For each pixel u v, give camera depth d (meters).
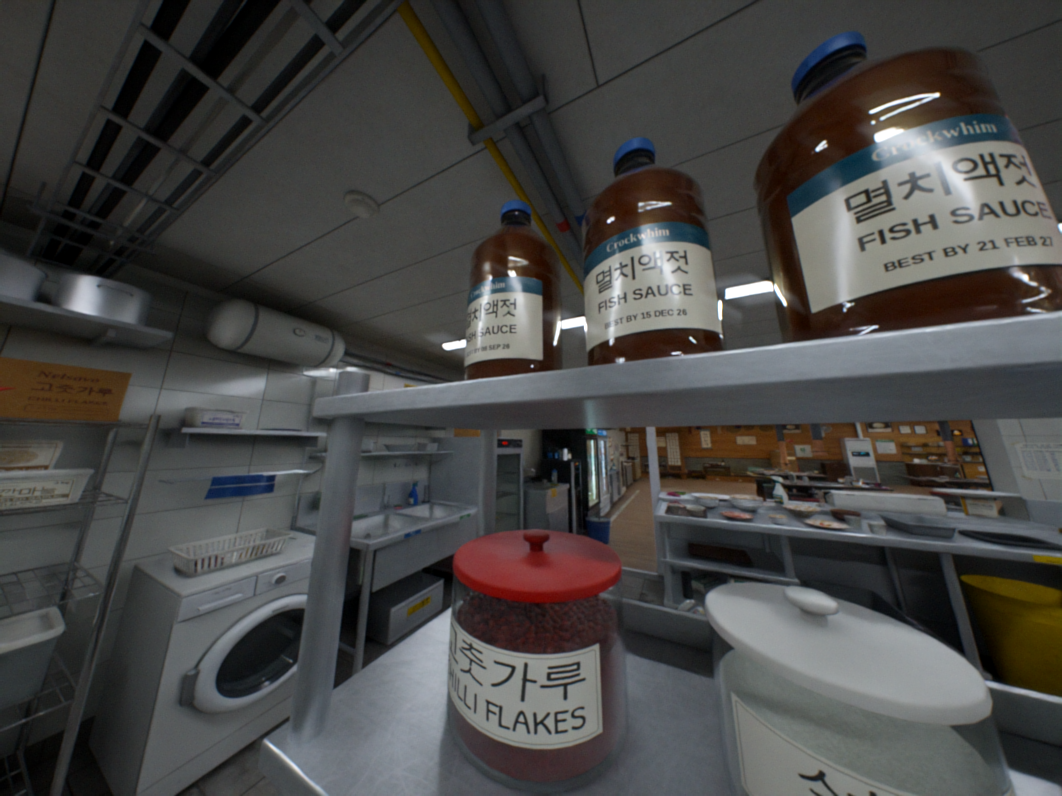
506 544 0.276
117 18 0.582
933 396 0.132
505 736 0.179
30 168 0.902
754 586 0.223
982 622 1.532
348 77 0.675
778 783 0.142
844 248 0.163
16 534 1.102
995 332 0.089
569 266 1.317
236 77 0.603
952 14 0.572
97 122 0.772
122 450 1.329
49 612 1.015
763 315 1.900
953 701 0.124
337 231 1.164
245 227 1.145
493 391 0.169
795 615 0.182
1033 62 0.644
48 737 1.121
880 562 1.939
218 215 1.085
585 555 0.250
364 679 0.255
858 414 0.208
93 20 0.585
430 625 0.331
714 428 11.607
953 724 0.120
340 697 0.236
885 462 9.353
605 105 0.728
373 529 2.146
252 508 1.708
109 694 1.156
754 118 0.756
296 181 0.943
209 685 1.051
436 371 3.140
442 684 0.250
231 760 1.115
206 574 1.196
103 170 0.908
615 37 0.607
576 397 0.146
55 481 0.923
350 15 0.515
